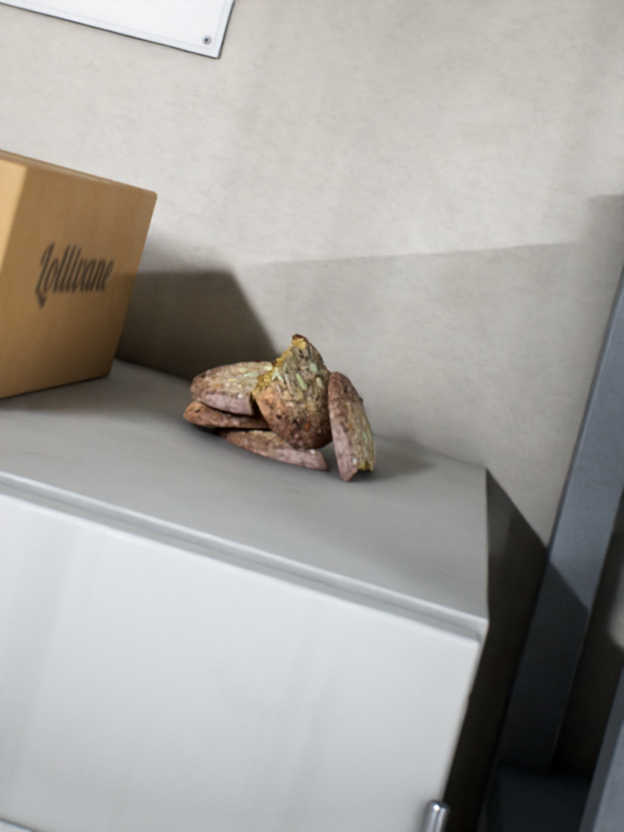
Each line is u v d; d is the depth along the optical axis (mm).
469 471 940
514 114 995
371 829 553
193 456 741
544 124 992
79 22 1037
